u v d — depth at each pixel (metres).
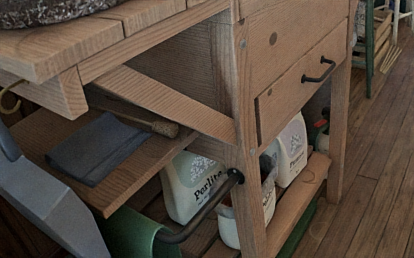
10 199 0.412
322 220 1.207
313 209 1.204
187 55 0.537
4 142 0.370
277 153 1.019
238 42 0.499
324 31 0.800
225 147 0.592
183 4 0.381
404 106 1.819
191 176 0.876
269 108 0.628
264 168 0.948
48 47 0.262
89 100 0.659
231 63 0.506
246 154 0.586
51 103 0.287
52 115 0.611
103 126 0.561
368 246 1.113
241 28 0.498
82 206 0.377
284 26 0.621
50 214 0.335
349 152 1.515
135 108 0.638
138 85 0.360
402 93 1.927
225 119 0.528
